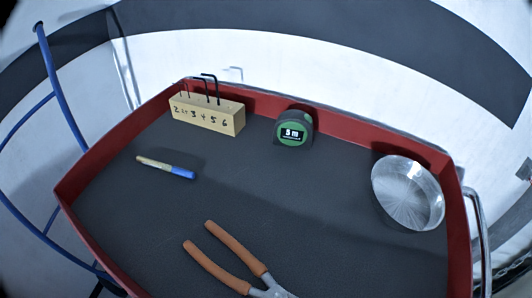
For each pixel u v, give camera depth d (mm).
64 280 437
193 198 291
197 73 480
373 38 279
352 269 227
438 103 296
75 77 423
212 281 209
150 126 408
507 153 247
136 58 518
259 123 429
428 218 265
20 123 191
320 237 260
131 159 335
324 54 340
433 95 292
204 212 276
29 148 300
